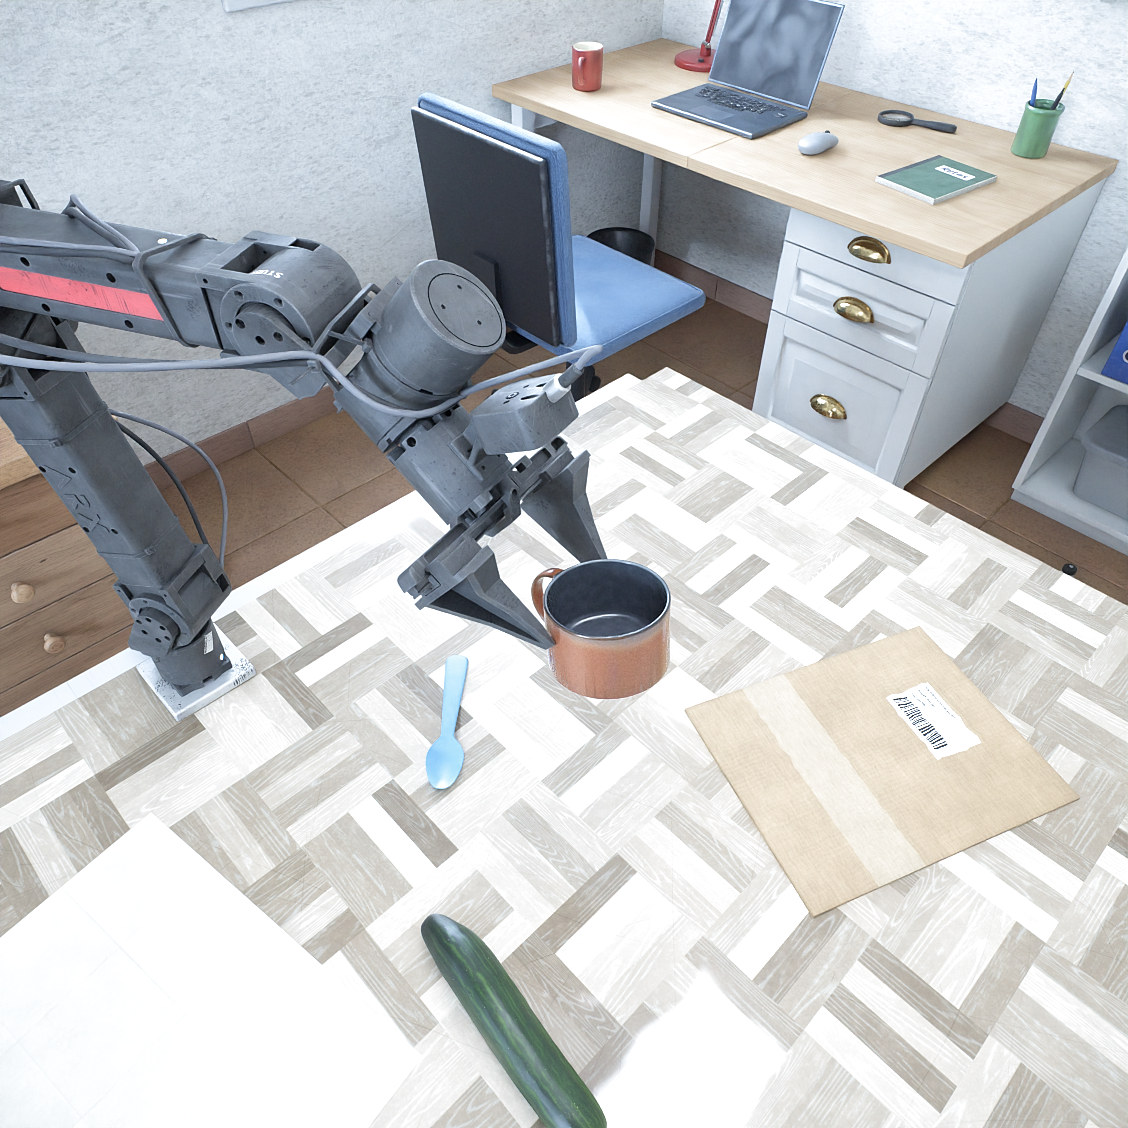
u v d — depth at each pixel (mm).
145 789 774
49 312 549
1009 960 676
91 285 523
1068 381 1976
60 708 836
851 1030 639
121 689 852
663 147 2008
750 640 904
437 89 2230
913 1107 605
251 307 488
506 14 2261
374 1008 646
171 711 820
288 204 2107
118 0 1668
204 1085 610
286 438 2421
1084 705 850
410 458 523
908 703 844
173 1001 649
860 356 1963
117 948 676
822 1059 625
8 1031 635
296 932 685
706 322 2904
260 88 1926
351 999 650
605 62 2473
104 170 1795
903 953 679
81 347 640
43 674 1573
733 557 993
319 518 2184
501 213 1741
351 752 803
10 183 564
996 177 1863
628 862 729
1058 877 725
